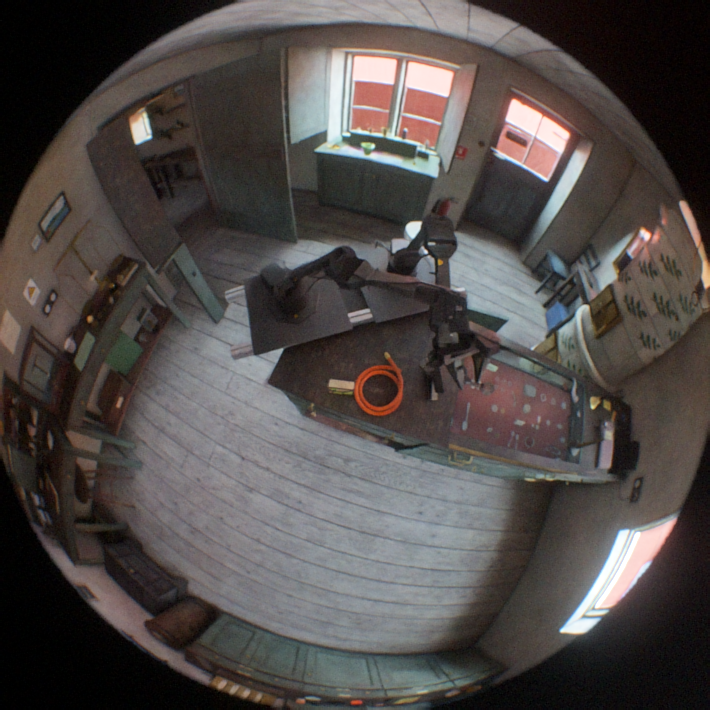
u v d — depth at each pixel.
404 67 1.230
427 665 0.531
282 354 0.954
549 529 1.251
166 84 0.521
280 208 2.024
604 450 0.782
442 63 1.000
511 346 1.032
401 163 1.945
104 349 1.059
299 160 2.454
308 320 0.967
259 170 1.671
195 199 2.843
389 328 1.026
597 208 1.354
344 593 1.182
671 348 0.521
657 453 0.450
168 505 1.326
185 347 1.889
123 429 1.513
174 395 1.709
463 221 2.805
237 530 1.350
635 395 0.906
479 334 0.475
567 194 1.502
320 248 2.398
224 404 1.725
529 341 2.117
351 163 2.052
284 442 1.653
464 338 0.547
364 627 1.013
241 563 1.221
